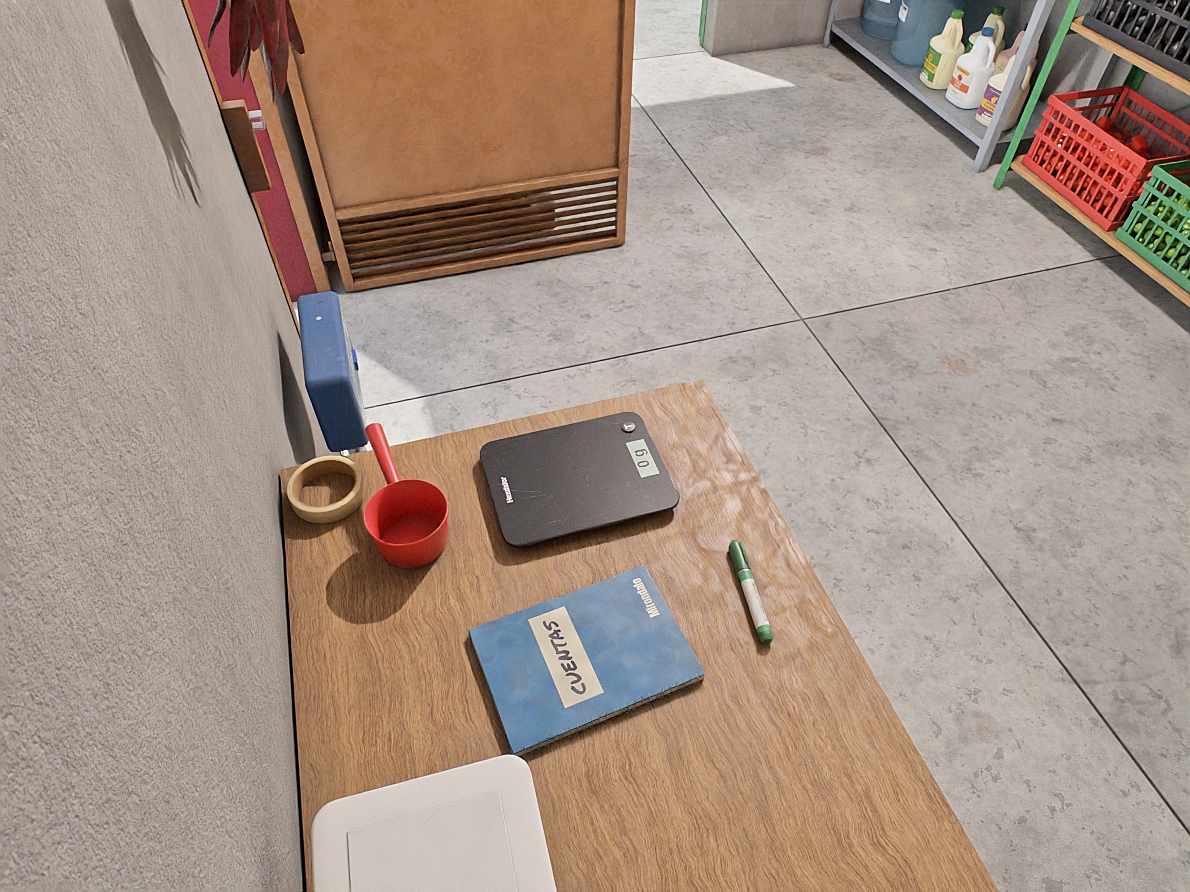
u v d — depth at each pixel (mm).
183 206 826
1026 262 2788
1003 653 1788
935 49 3338
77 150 551
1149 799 1580
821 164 3226
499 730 788
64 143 530
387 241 2540
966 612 1857
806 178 3152
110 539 461
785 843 721
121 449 508
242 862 559
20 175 451
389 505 935
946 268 2760
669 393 1108
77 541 419
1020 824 1546
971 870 708
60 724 362
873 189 3102
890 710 805
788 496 2082
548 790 750
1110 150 2838
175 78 930
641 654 832
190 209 855
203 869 487
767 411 2288
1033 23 2782
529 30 2209
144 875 410
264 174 1278
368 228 2500
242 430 865
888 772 764
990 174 3186
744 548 936
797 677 828
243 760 612
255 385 993
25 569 362
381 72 2172
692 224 2926
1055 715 1693
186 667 536
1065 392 2353
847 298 2642
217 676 596
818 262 2776
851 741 784
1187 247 2470
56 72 545
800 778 760
